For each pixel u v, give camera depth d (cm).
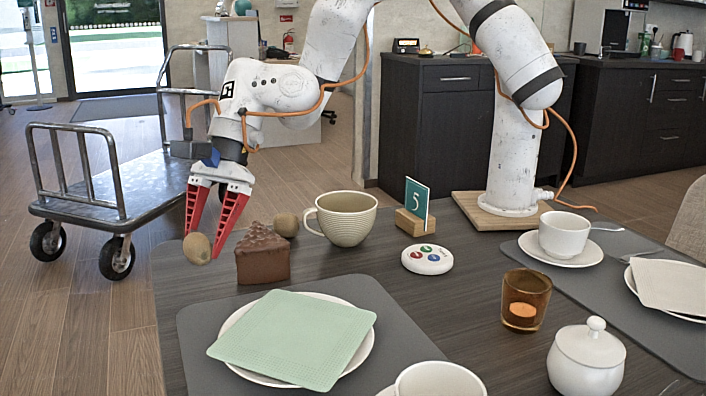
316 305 65.7
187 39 698.0
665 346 59.5
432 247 83.8
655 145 353.3
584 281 75.5
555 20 351.4
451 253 85.5
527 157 93.7
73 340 175.4
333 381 52.0
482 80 286.0
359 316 63.4
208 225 275.7
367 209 90.4
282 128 429.9
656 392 52.3
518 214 96.1
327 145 438.9
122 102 639.5
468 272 79.2
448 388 48.7
